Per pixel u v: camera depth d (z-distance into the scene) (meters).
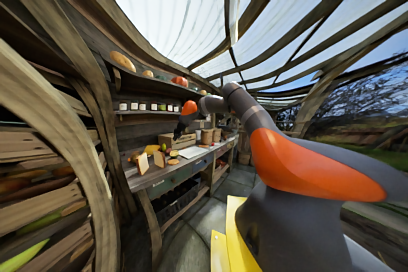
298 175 0.148
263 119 0.266
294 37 0.810
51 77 0.426
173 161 0.628
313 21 0.771
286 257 0.215
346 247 0.198
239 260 0.246
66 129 0.221
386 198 0.148
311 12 0.778
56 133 0.217
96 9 0.563
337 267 0.195
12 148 0.211
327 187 0.142
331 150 0.164
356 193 0.143
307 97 1.344
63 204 0.254
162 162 0.536
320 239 0.195
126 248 0.644
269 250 0.230
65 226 0.353
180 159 0.696
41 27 0.475
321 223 0.200
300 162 0.153
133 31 0.584
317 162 0.150
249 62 1.003
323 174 0.144
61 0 0.509
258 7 0.596
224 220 0.829
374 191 0.144
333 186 0.142
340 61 1.188
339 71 1.151
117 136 0.680
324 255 0.194
